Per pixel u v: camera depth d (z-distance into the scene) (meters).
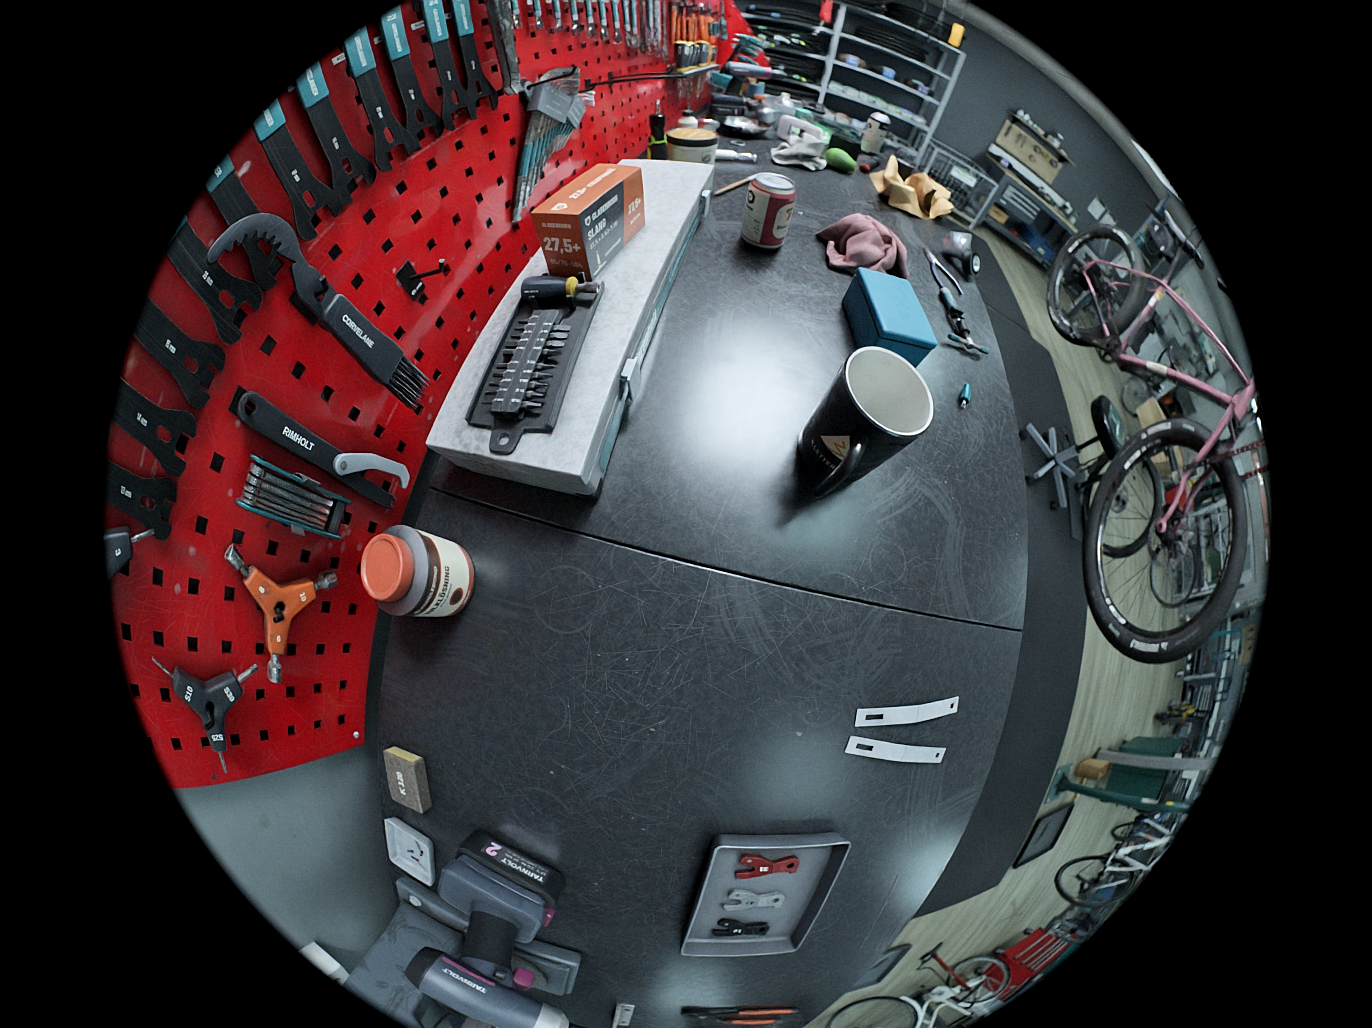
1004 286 1.853
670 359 0.376
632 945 0.203
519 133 0.223
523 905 0.163
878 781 0.271
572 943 0.197
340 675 0.222
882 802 0.263
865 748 0.281
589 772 0.271
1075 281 0.655
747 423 0.359
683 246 0.396
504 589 0.310
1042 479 1.382
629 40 0.201
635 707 0.289
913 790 0.265
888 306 0.334
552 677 0.293
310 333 0.139
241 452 0.104
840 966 0.176
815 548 0.330
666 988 0.171
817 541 0.331
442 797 0.247
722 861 0.244
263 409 0.112
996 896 0.694
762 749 0.282
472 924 0.119
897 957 0.632
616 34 0.170
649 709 0.289
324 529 0.190
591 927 0.210
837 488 0.345
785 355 0.383
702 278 0.413
